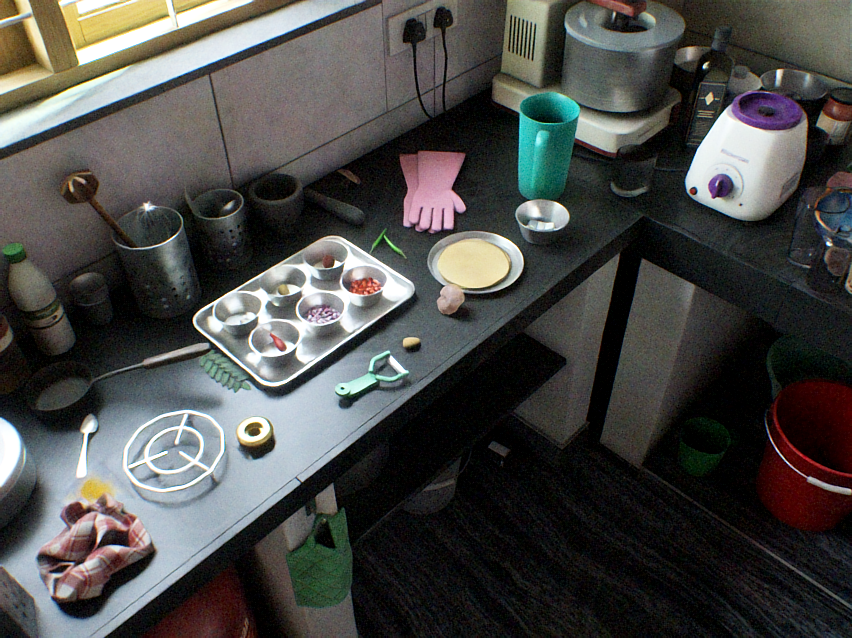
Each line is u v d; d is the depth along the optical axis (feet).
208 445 4.162
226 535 3.776
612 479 7.173
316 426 4.244
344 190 5.825
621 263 9.354
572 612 6.276
